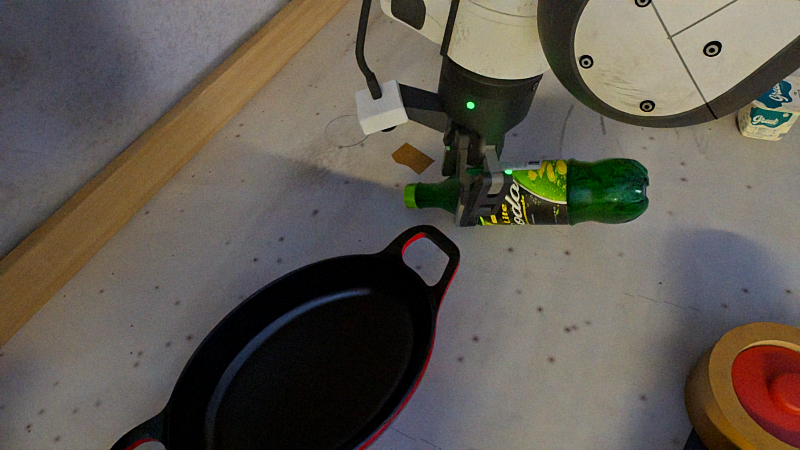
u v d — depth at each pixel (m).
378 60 0.712
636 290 0.460
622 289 0.462
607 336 0.436
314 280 0.464
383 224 0.533
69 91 0.499
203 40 0.626
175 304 0.496
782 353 0.367
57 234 0.496
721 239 0.484
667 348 0.425
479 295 0.471
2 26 0.431
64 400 0.445
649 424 0.390
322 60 0.724
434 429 0.402
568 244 0.497
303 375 0.433
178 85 0.614
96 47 0.509
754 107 0.532
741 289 0.451
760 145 0.552
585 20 0.196
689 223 0.499
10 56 0.444
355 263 0.461
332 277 0.467
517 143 0.588
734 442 0.341
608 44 0.195
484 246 0.504
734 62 0.184
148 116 0.590
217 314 0.484
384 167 0.583
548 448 0.386
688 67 0.188
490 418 0.403
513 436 0.394
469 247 0.505
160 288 0.509
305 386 0.427
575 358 0.427
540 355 0.431
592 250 0.490
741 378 0.359
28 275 0.483
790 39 0.176
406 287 0.454
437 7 0.329
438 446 0.394
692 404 0.380
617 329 0.439
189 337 0.472
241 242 0.535
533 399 0.409
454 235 0.516
